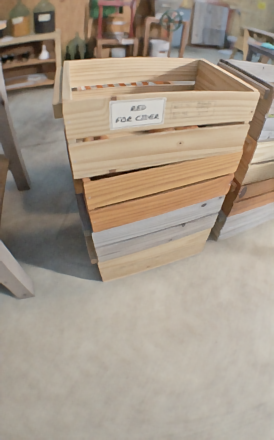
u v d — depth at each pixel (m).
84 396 0.472
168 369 0.599
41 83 2.068
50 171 1.249
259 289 0.878
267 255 1.019
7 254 0.578
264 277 0.926
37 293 0.720
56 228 0.970
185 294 0.835
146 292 0.820
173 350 0.656
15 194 1.069
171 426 0.435
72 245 0.922
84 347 0.610
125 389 0.522
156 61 0.671
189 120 0.502
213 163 0.631
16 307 0.651
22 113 1.728
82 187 0.496
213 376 0.590
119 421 0.426
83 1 2.034
